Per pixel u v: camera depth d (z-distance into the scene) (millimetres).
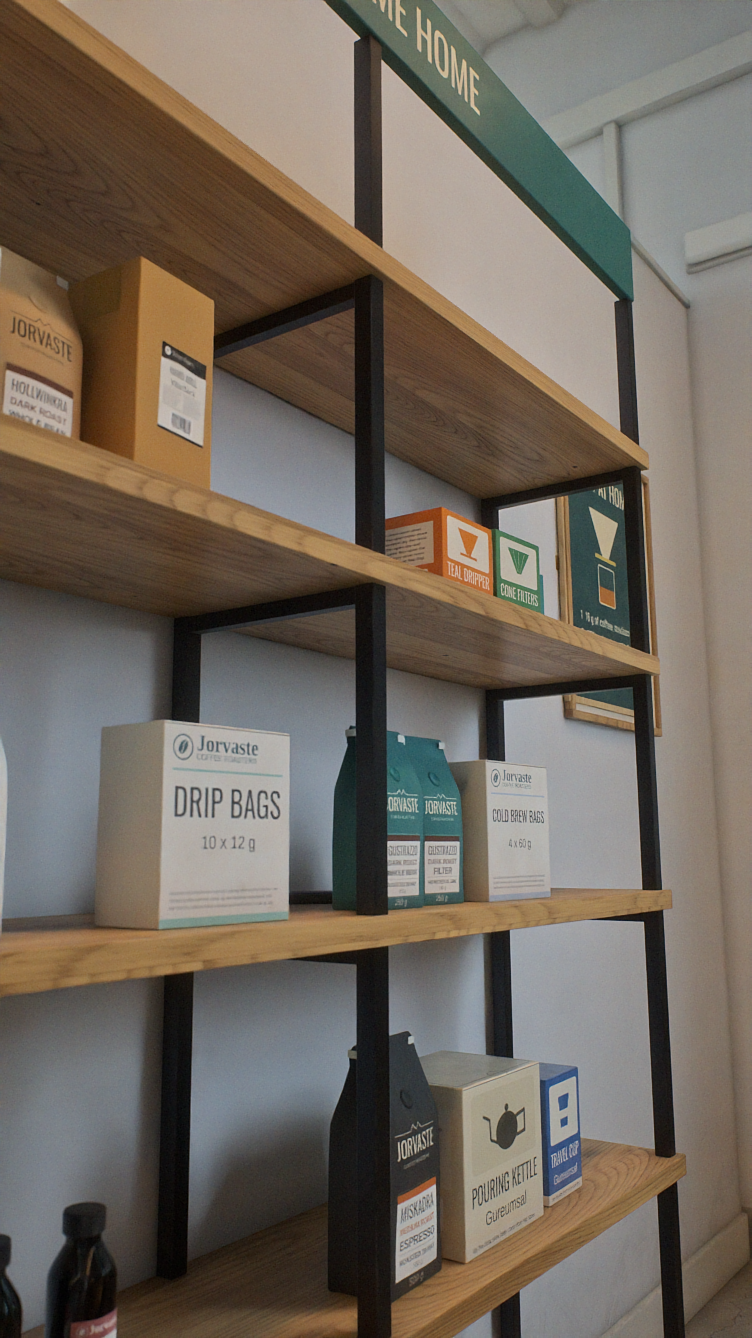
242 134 1557
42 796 1154
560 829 2149
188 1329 1064
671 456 2937
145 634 1300
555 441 1726
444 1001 1744
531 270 2321
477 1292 1153
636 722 1771
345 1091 1182
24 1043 1104
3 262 923
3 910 1101
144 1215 1206
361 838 1119
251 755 1018
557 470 1858
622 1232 2183
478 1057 1448
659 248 3271
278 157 1622
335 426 1667
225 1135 1319
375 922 1076
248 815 1006
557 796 2154
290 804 1485
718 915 2851
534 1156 1384
